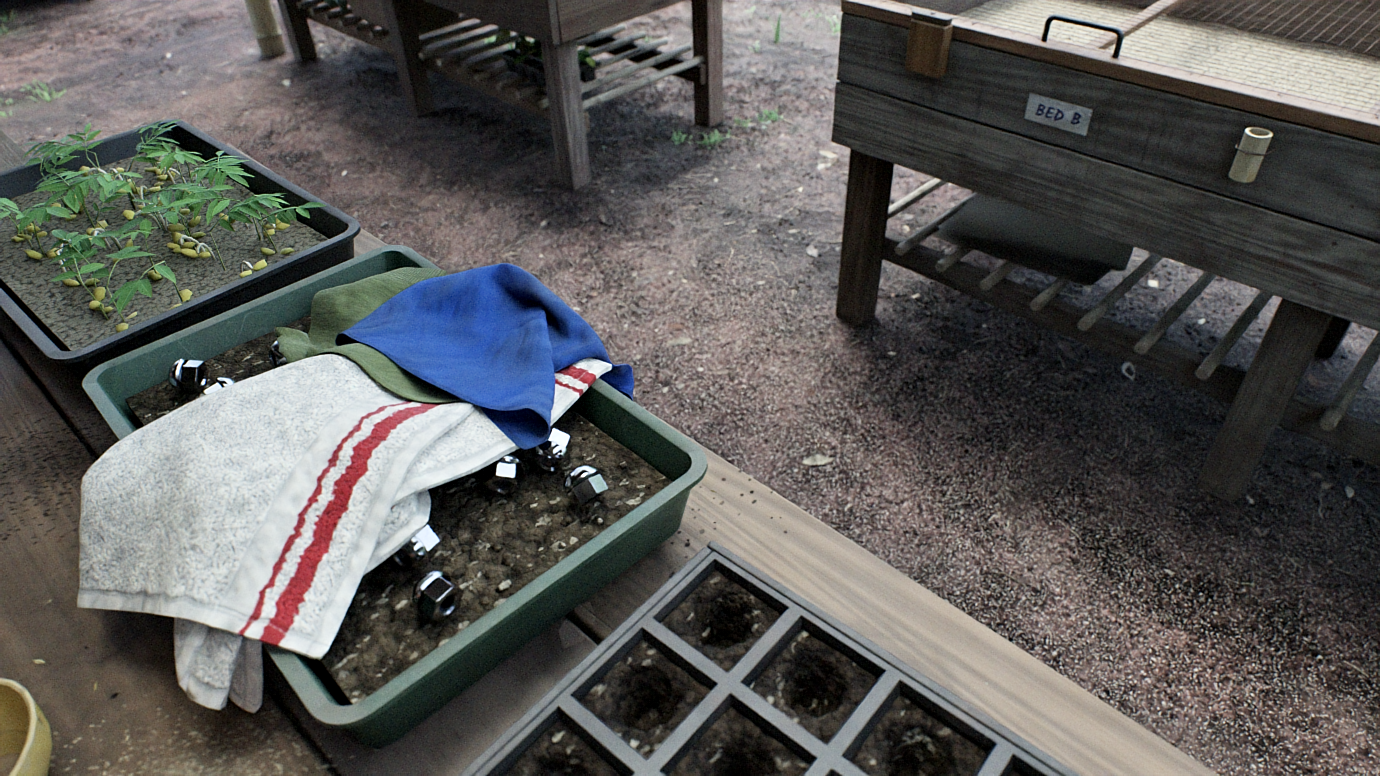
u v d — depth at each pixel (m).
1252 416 1.550
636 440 0.571
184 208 0.838
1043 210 1.608
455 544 0.511
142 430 0.524
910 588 0.527
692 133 2.970
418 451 0.495
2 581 0.550
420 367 0.579
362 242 0.854
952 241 1.948
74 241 0.703
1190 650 1.418
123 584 0.483
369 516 0.472
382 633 0.468
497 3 2.454
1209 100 1.335
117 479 0.495
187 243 0.750
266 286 0.720
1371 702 1.346
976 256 2.338
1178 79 1.351
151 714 0.478
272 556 0.453
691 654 0.433
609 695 0.426
